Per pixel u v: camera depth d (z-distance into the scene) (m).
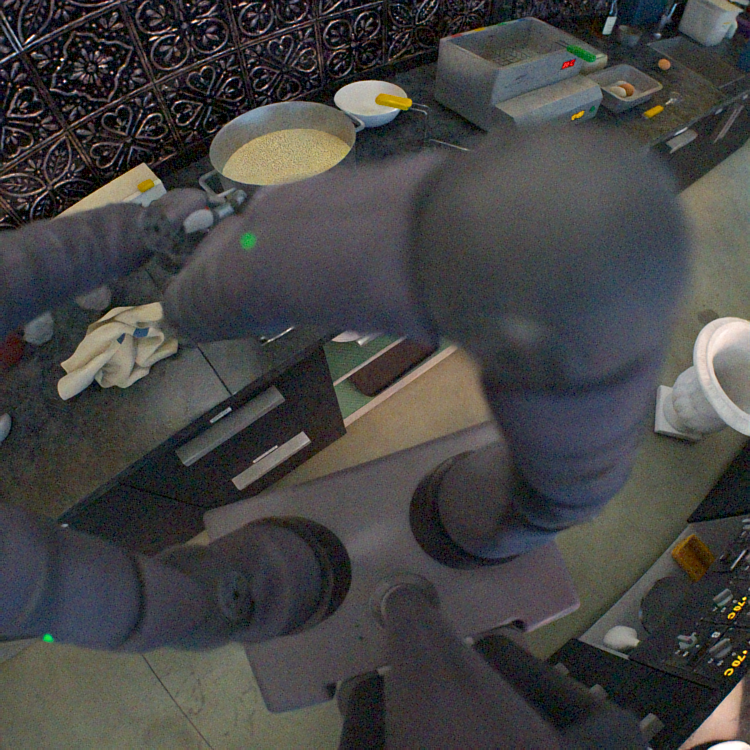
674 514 1.510
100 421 0.775
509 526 0.463
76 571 0.257
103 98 0.755
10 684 1.269
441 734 0.104
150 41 0.715
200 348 0.828
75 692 1.281
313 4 0.845
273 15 0.819
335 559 0.540
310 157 0.929
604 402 0.165
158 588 0.315
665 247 0.108
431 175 0.152
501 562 0.538
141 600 0.302
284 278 0.190
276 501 0.609
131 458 0.747
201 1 0.701
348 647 0.531
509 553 0.494
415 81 1.161
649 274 0.107
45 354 0.834
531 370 0.142
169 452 0.846
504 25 0.970
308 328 0.838
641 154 0.115
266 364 0.812
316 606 0.503
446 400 1.716
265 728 1.261
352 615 0.548
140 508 0.964
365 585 0.563
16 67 0.579
